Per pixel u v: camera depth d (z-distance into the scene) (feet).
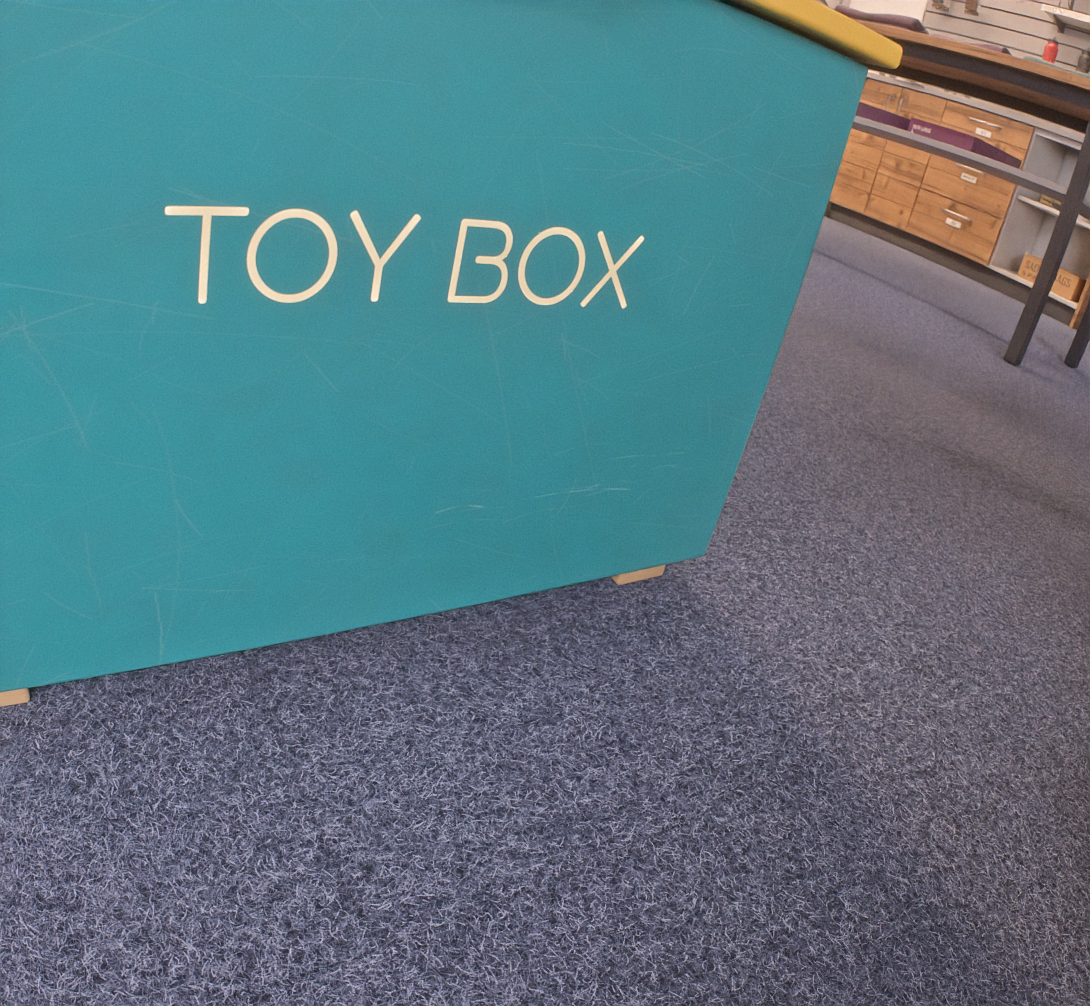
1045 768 1.756
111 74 0.837
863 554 2.546
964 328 7.076
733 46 1.293
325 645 1.662
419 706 1.572
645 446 1.746
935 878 1.407
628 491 1.797
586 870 1.312
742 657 1.934
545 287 1.378
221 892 1.116
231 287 1.083
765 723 1.737
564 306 1.422
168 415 1.132
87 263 0.950
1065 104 6.099
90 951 0.959
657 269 1.490
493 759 1.493
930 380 4.852
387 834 1.292
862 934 1.271
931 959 1.232
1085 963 1.228
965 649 2.169
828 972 1.193
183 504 1.223
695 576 2.212
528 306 1.381
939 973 1.205
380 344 1.267
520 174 1.230
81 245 0.933
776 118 1.436
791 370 4.214
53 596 1.171
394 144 1.095
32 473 1.053
